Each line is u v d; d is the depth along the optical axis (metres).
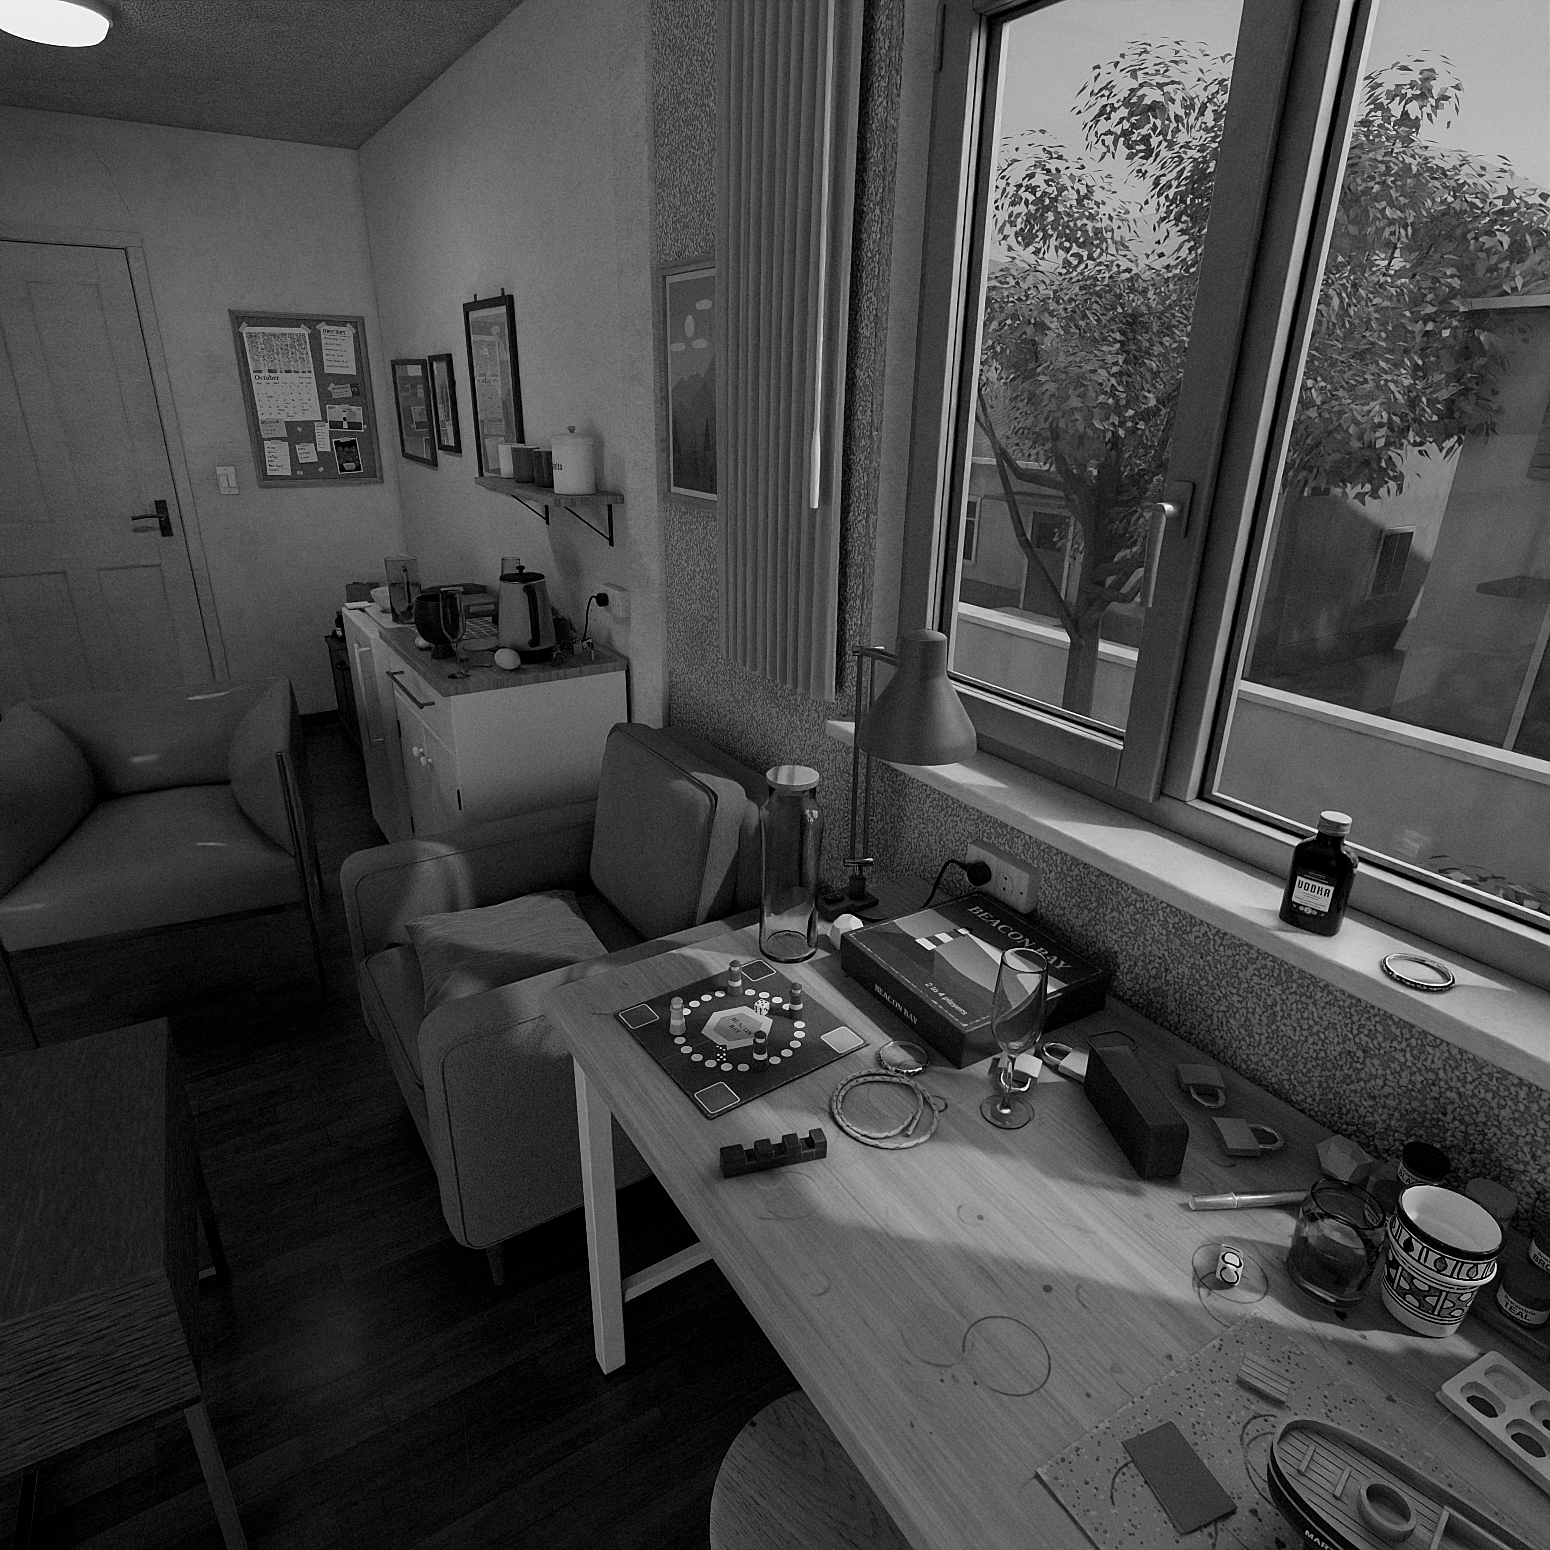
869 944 1.393
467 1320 1.723
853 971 1.410
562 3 2.259
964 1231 0.995
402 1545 1.389
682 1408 1.580
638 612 2.497
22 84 3.180
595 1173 1.461
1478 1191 0.953
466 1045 1.536
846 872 1.945
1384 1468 0.719
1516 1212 1.001
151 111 3.481
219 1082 2.297
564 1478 1.476
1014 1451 0.790
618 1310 1.587
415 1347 1.673
